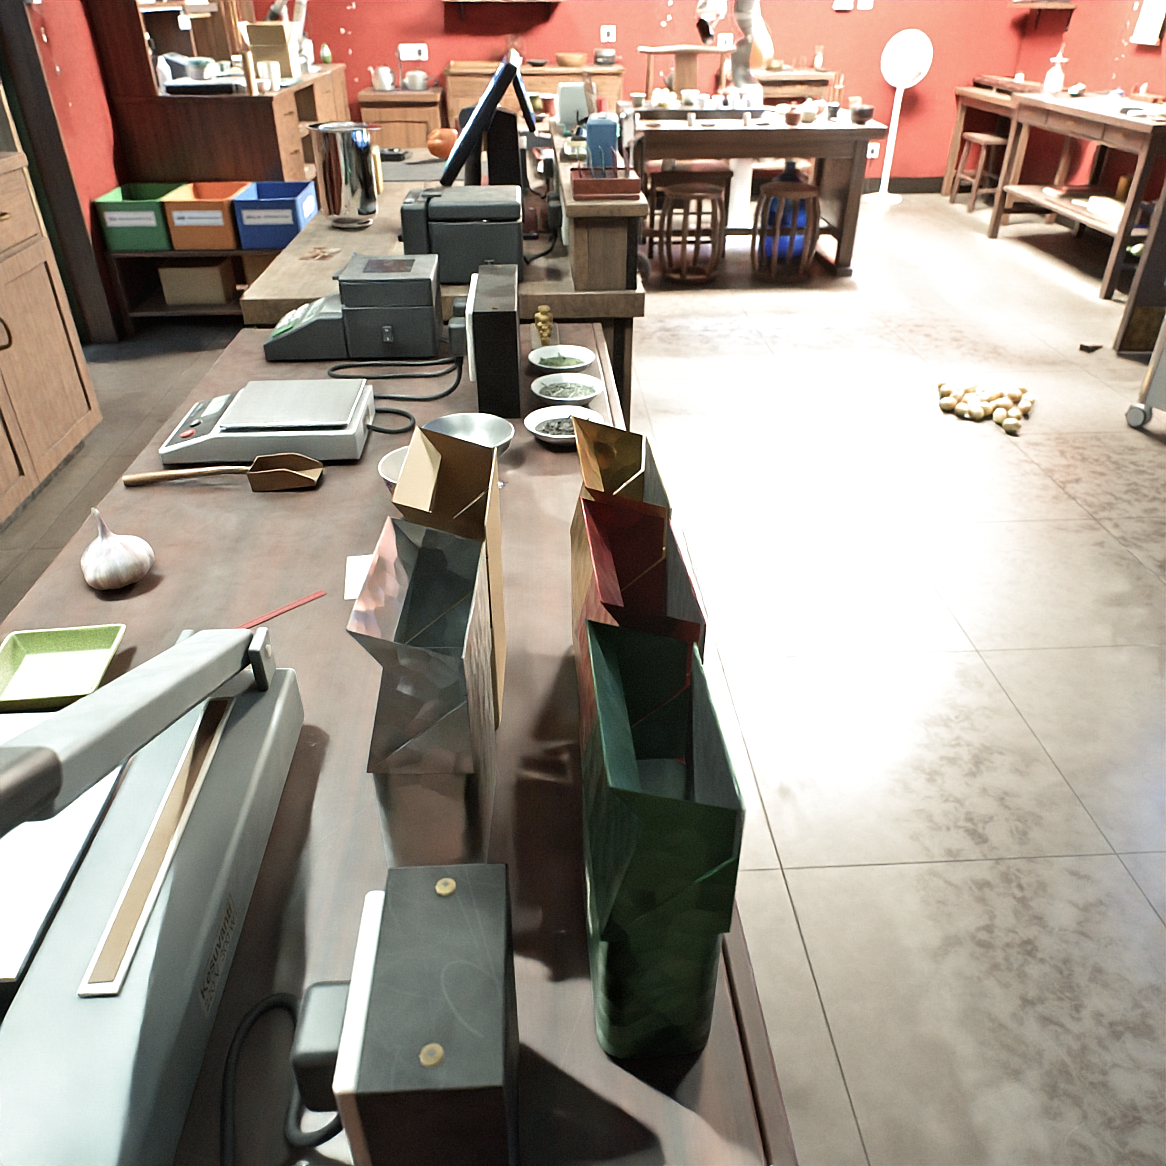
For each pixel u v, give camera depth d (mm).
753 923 1530
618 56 6277
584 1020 468
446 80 5960
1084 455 3049
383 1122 318
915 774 1818
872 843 1672
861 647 2167
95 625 759
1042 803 1753
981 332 4130
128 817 516
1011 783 1797
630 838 378
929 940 1502
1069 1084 1305
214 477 987
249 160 4191
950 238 5663
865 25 6256
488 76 5960
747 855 1649
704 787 438
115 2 3842
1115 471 2948
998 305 4477
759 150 4586
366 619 452
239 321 4283
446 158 2533
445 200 1411
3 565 2480
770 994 1422
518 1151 407
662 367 3758
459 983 342
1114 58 5370
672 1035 439
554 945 505
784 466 2983
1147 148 4186
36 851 491
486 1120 321
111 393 3528
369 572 476
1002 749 1877
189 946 446
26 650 717
